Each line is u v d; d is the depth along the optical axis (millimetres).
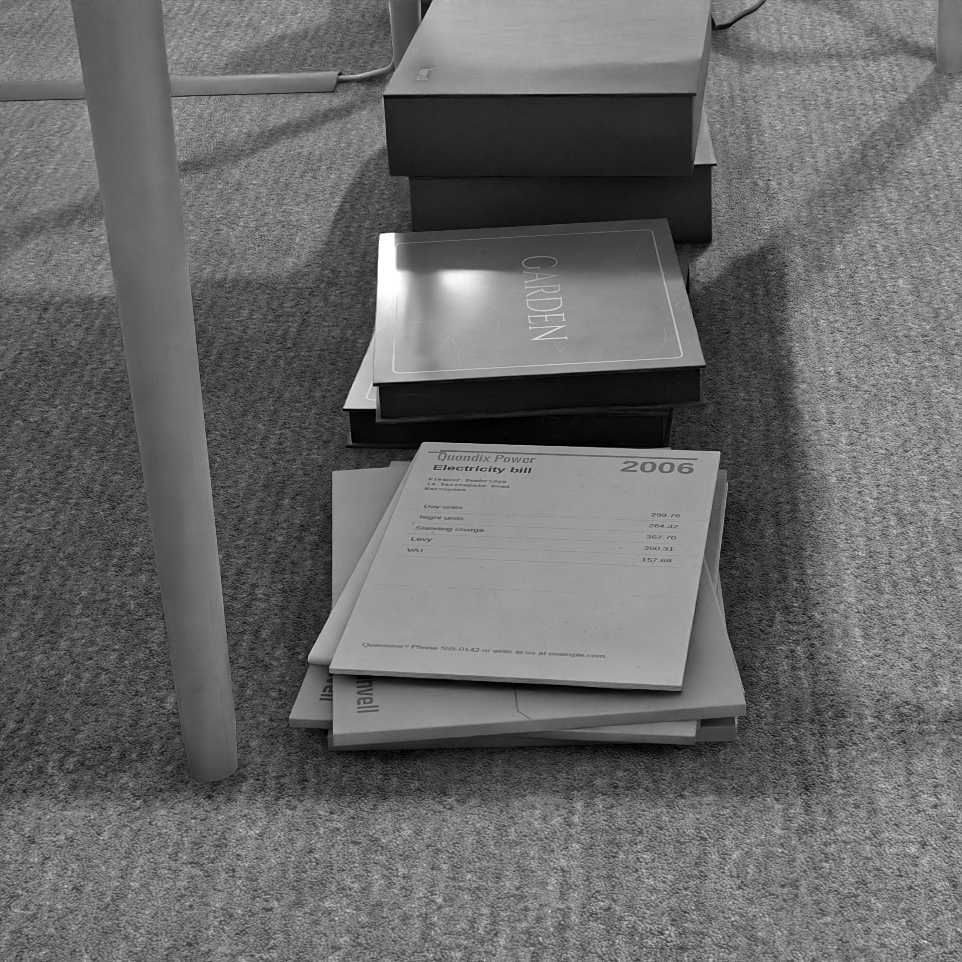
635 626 1377
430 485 1552
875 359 1781
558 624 1384
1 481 1671
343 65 2522
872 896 1198
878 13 2595
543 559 1455
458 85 1965
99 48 1110
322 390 1782
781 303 1886
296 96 2434
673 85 1936
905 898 1196
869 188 2109
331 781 1315
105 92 1121
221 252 2049
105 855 1263
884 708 1353
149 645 1458
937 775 1291
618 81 1953
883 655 1404
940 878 1209
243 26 2675
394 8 2400
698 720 1324
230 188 2194
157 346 1186
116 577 1537
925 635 1422
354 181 2194
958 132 2231
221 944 1190
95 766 1340
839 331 1831
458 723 1314
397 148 1974
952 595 1463
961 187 2100
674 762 1315
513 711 1322
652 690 1334
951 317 1845
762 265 1960
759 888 1209
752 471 1627
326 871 1241
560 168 1963
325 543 1565
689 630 1370
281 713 1381
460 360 1660
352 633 1386
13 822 1295
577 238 1858
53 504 1635
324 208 2134
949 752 1310
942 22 2372
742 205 2087
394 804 1292
